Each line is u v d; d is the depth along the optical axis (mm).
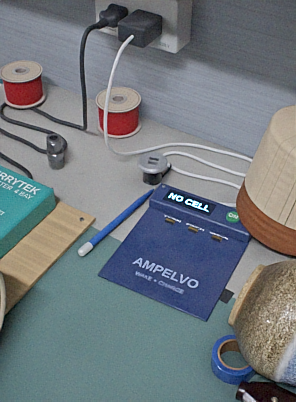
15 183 691
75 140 812
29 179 696
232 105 762
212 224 674
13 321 590
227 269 639
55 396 530
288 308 463
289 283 474
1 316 543
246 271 640
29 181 693
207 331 583
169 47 716
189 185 744
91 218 691
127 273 634
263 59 697
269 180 609
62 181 749
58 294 616
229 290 621
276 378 485
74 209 702
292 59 676
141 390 535
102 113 802
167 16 691
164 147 802
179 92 797
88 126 837
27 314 597
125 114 794
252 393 513
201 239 671
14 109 868
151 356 562
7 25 902
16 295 607
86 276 634
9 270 632
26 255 648
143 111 855
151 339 576
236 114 767
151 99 832
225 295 616
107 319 593
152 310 601
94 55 841
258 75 714
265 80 712
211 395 532
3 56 951
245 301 494
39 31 872
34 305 605
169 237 673
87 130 830
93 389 535
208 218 675
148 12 696
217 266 642
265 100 730
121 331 582
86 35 678
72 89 909
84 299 611
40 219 682
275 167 598
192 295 612
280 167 592
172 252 656
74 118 851
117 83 849
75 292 618
